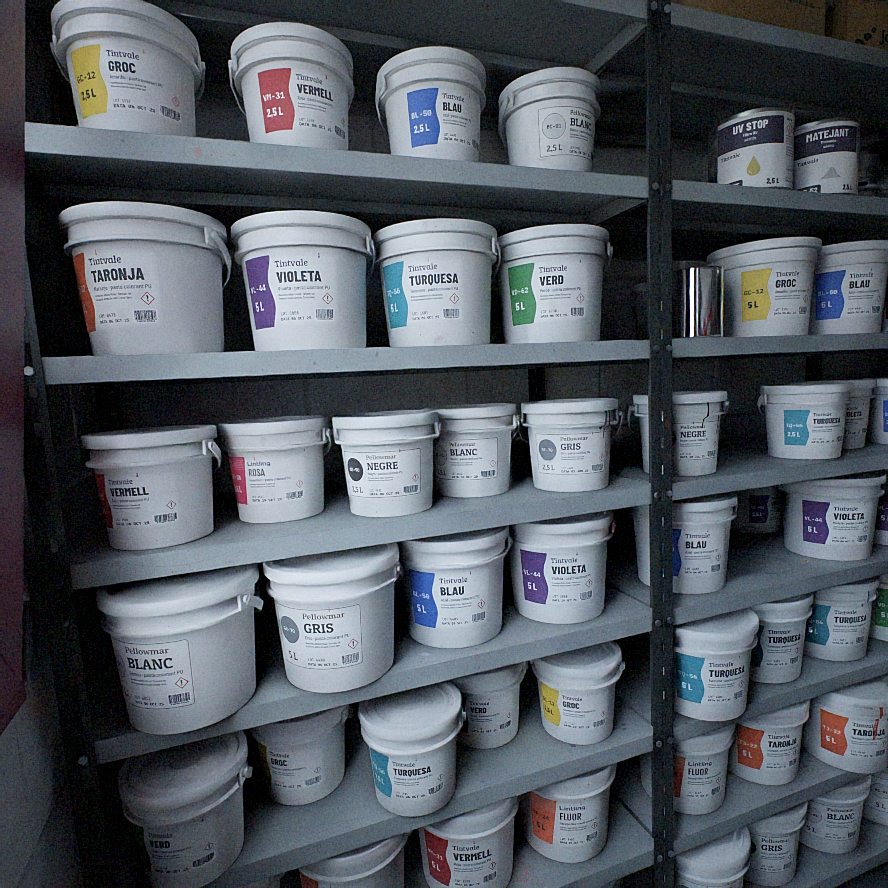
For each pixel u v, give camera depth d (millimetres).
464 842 1003
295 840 889
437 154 873
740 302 1190
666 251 999
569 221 1161
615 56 1065
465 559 944
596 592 1058
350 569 820
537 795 1107
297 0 903
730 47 1100
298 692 859
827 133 1140
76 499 976
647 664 1368
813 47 1074
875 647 1391
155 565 766
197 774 820
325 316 837
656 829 1123
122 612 730
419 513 920
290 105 790
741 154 1097
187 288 781
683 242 1481
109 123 725
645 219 1224
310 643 839
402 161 828
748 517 1550
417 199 1024
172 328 773
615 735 1106
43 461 707
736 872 1180
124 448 752
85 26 703
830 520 1295
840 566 1268
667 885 1148
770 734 1263
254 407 1241
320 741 958
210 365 766
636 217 1219
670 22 957
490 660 960
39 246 919
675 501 1160
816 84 1264
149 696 758
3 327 539
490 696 1064
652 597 1063
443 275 892
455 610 960
